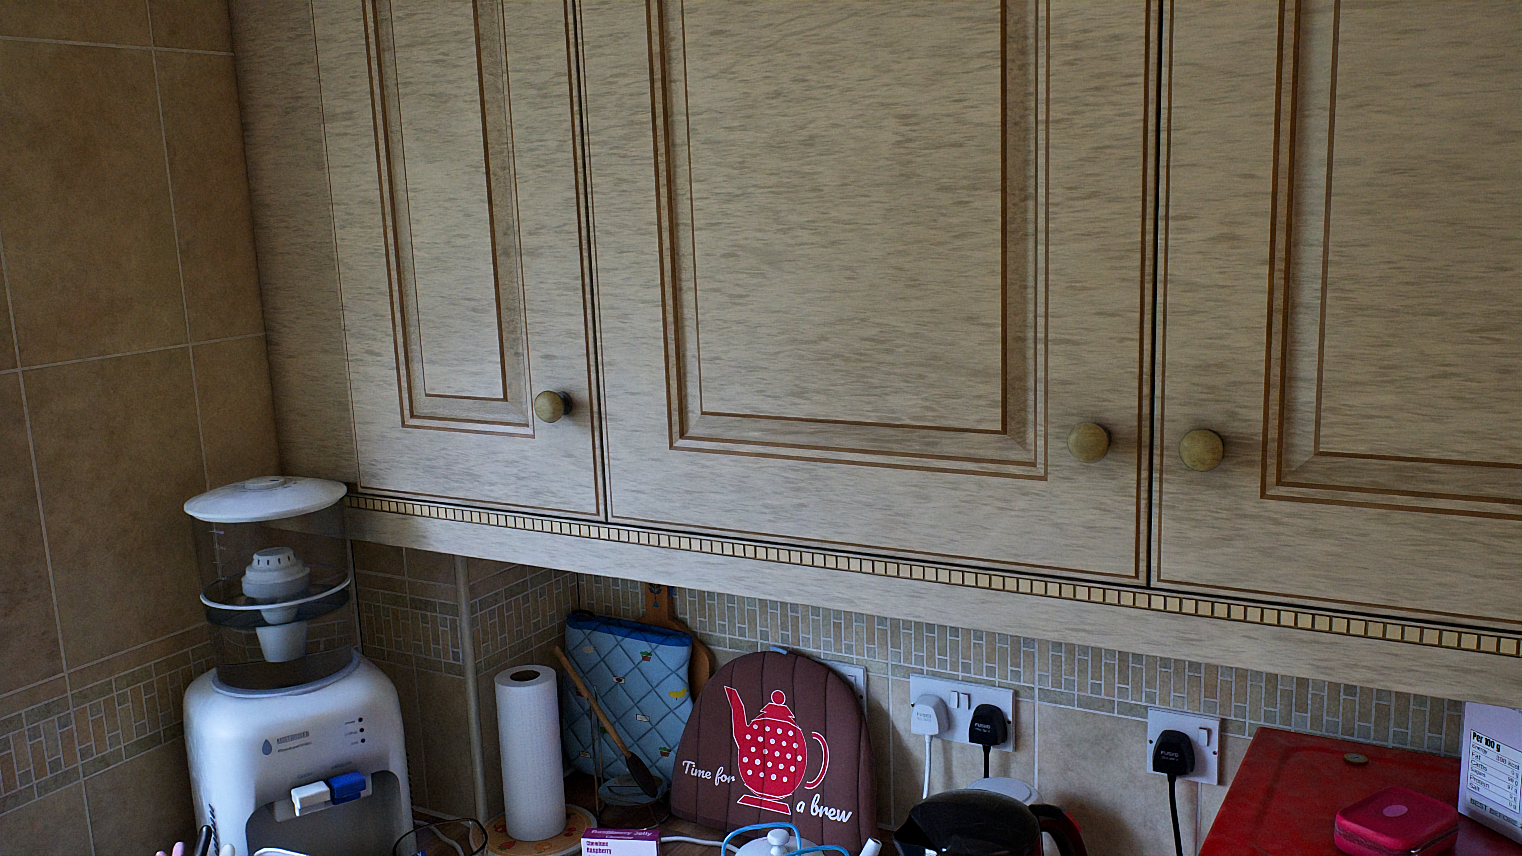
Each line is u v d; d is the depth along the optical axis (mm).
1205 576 1127
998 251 1165
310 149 1629
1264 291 1059
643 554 1433
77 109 1493
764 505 1340
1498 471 1004
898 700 1773
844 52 1203
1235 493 1101
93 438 1536
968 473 1220
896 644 1758
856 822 1722
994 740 1673
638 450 1407
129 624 1593
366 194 1536
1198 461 1076
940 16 1151
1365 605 1068
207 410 1668
